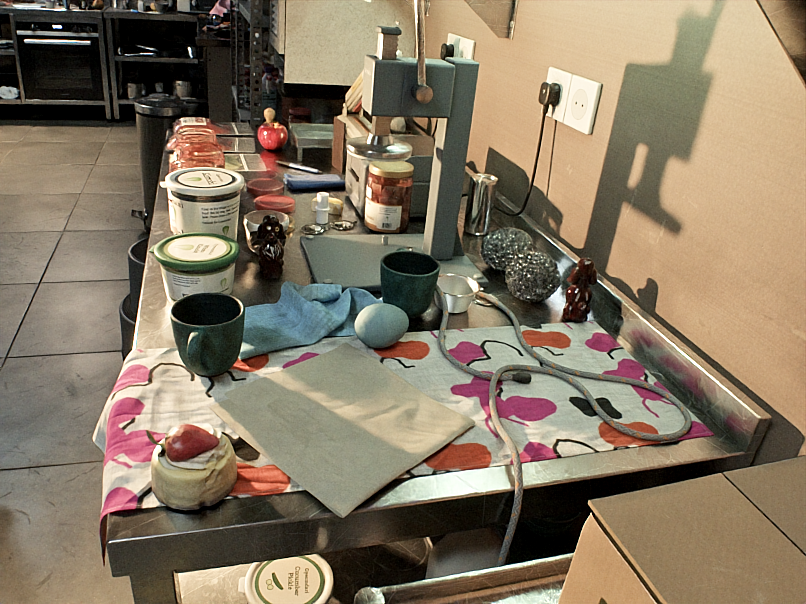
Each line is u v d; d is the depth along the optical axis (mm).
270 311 913
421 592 547
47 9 4753
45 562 1505
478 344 892
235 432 680
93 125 5147
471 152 1547
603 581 391
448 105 970
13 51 4823
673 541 376
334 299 969
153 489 588
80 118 5320
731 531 386
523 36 1267
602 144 1034
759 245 743
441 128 1014
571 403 786
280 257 1012
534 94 1238
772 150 717
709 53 799
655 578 350
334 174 1501
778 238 716
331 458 654
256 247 1062
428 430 708
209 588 906
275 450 658
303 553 637
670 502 405
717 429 765
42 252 2996
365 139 1007
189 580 914
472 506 641
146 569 565
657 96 900
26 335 2362
